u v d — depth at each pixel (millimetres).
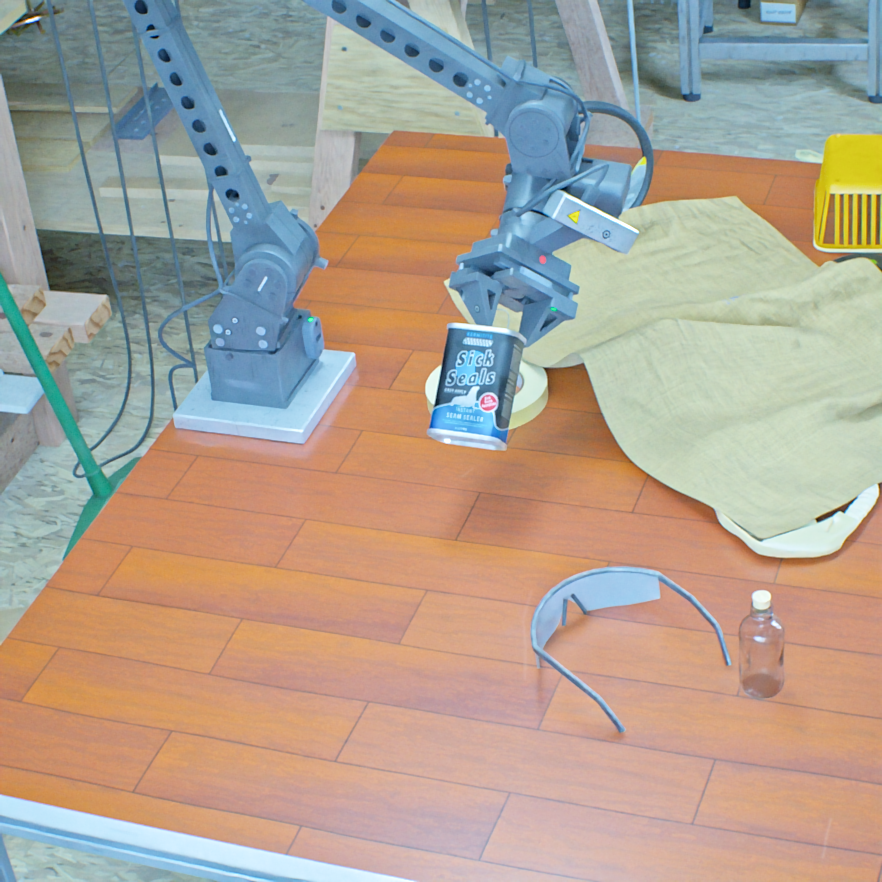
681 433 2049
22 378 3135
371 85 3099
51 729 1802
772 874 1576
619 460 2052
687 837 1619
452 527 1989
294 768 1732
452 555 1952
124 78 4784
